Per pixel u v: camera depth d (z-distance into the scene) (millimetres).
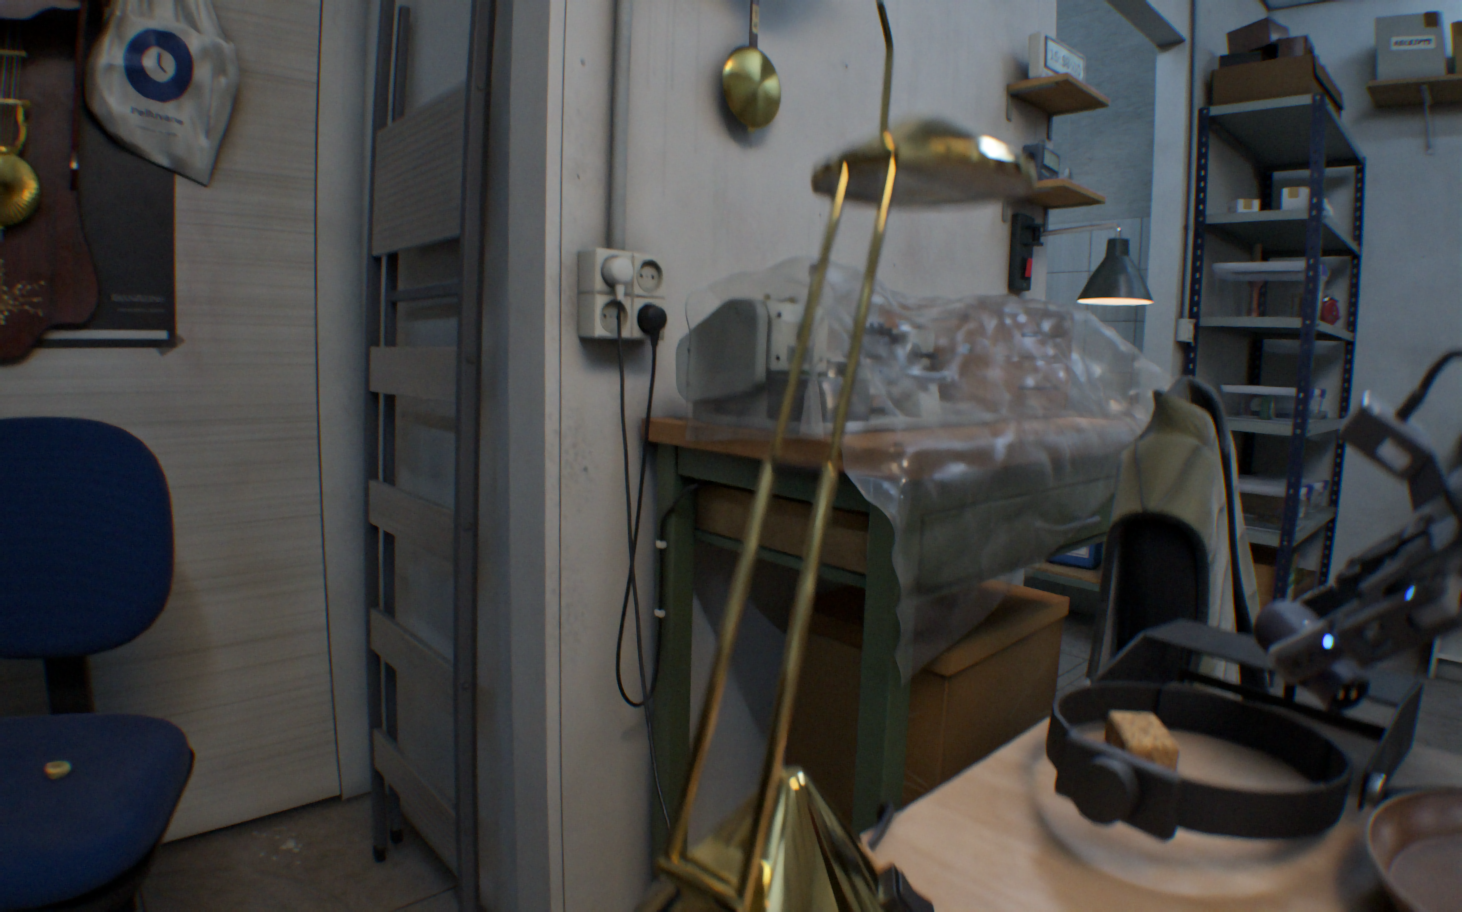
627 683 1145
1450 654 2423
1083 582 2821
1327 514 2838
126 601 1110
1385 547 417
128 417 1352
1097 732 525
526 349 1029
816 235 1309
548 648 1046
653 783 1160
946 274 1580
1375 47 2797
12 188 1140
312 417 1580
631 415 1095
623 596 1122
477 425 1151
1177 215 2479
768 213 1229
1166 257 2517
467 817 1176
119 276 1315
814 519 270
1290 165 3025
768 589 1327
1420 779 441
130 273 1326
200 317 1417
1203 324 2540
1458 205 2655
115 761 962
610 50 1005
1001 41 1634
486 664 1277
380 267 1381
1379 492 2946
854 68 1327
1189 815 362
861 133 1357
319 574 1622
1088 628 3035
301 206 1515
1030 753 496
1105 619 738
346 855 1504
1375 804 388
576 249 1008
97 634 1095
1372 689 457
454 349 1118
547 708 1055
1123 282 1500
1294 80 2311
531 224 999
